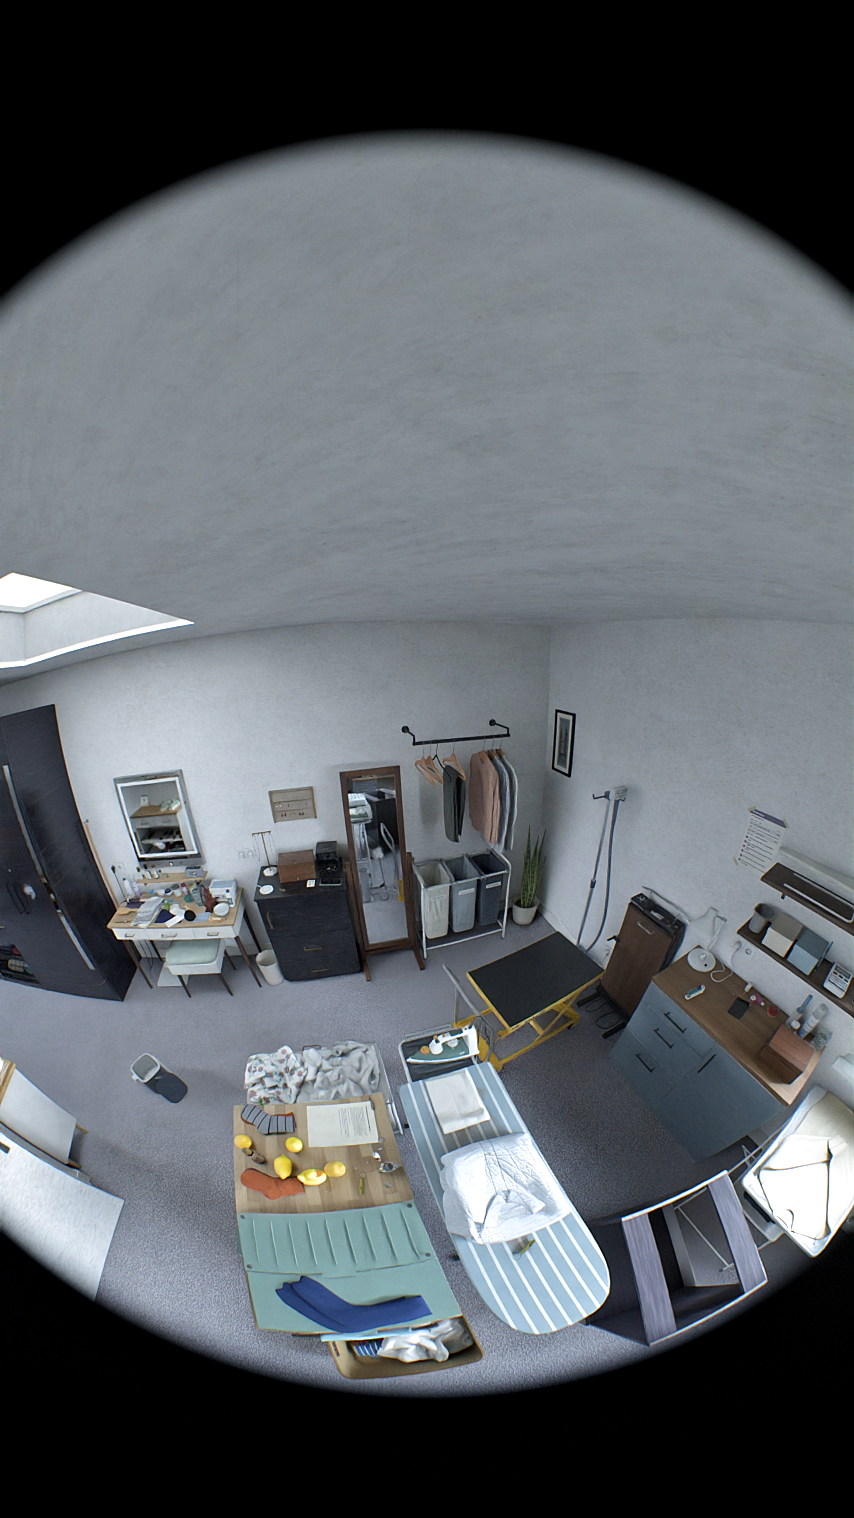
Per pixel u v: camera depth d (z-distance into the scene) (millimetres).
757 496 262
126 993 1827
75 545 325
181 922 1920
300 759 2322
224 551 600
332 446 306
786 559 410
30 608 967
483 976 1780
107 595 632
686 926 1553
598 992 2074
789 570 454
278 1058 1187
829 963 669
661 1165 756
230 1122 1132
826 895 743
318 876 2324
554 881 2916
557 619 2106
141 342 67
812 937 767
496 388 209
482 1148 659
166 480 278
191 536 478
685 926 1560
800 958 742
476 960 2623
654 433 226
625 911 2063
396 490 448
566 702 2557
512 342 143
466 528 625
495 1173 579
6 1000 1093
